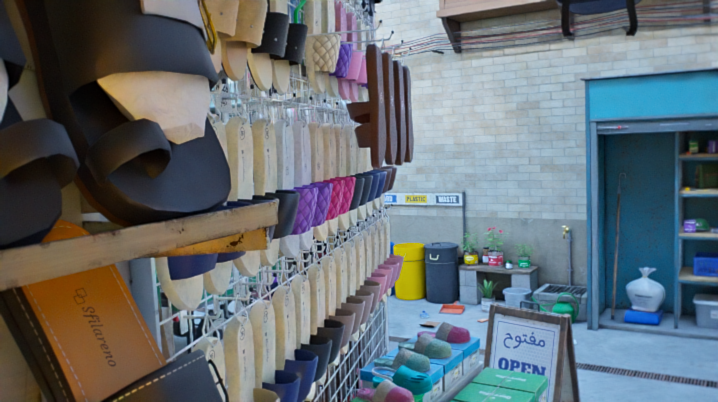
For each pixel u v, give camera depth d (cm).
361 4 187.6
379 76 125.1
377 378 168.2
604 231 631.9
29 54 47.7
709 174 554.9
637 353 514.8
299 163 119.3
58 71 34.0
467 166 712.2
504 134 684.8
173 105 36.4
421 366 172.6
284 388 97.8
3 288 24.7
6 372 49.0
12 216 26.8
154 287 65.6
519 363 359.6
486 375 194.1
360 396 158.8
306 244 121.7
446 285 699.0
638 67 604.3
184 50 36.6
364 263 169.3
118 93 33.9
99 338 41.9
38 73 35.0
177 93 36.8
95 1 33.6
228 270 87.8
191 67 36.8
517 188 683.2
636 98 540.5
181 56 36.2
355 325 145.8
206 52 39.3
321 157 132.4
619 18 597.6
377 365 178.9
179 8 36.5
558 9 639.6
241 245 43.3
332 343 126.3
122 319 44.1
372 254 182.7
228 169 40.9
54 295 40.9
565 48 640.0
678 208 548.8
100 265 29.1
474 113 701.1
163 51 35.0
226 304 307.4
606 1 193.0
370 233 182.3
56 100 33.8
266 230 42.3
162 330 99.7
